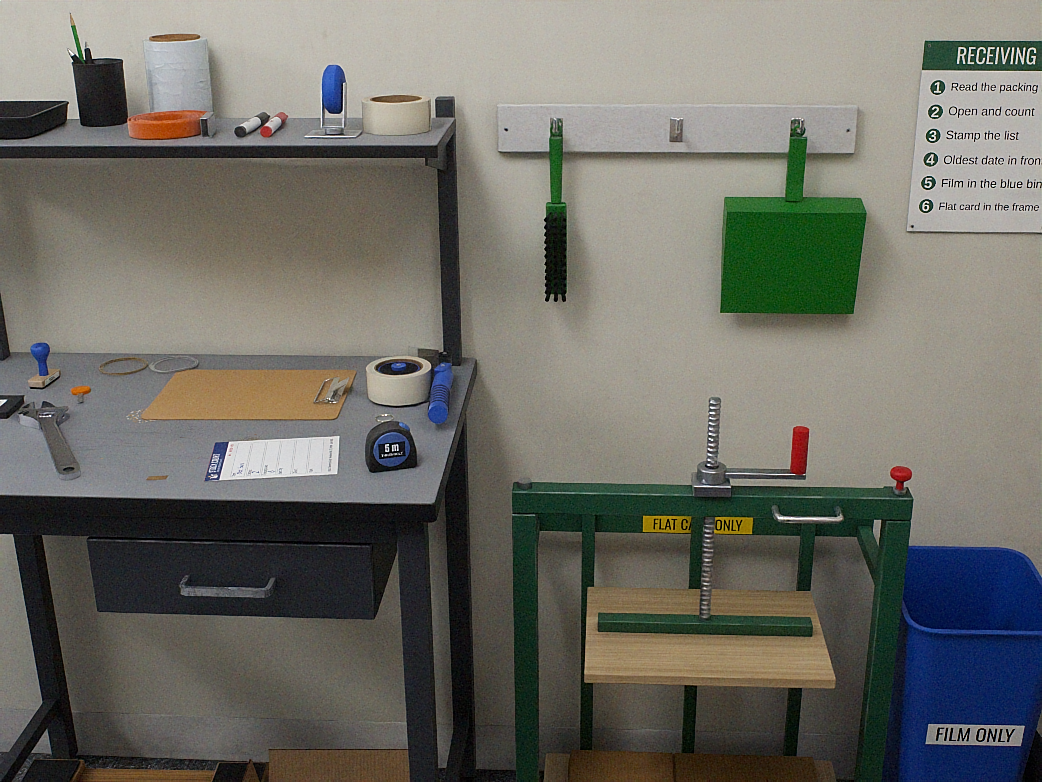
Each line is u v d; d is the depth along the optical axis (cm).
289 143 192.8
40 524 186.8
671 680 206.1
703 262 225.5
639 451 239.1
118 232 229.9
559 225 220.3
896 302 225.9
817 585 246.9
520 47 214.1
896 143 216.0
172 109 209.9
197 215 227.9
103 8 215.9
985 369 229.4
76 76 207.0
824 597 247.8
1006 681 213.2
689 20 210.9
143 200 227.5
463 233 226.2
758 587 247.9
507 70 215.6
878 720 220.6
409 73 216.8
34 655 256.3
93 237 230.5
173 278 232.4
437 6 212.6
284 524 184.3
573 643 254.8
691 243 224.4
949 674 213.3
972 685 213.9
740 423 235.9
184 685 264.1
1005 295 224.3
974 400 231.6
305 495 181.0
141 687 264.9
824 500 206.3
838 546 243.7
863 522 234.8
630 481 241.4
